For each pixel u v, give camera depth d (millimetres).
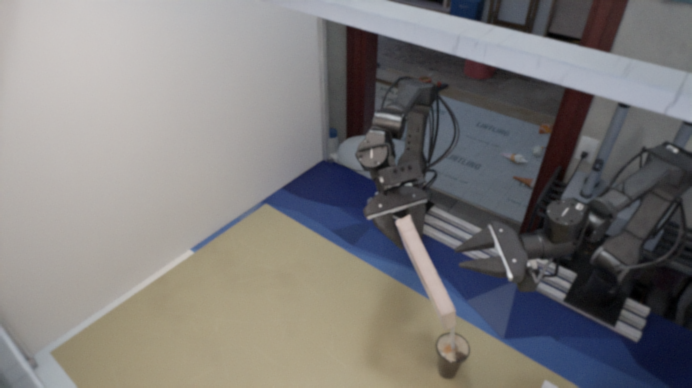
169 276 1251
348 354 1069
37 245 967
